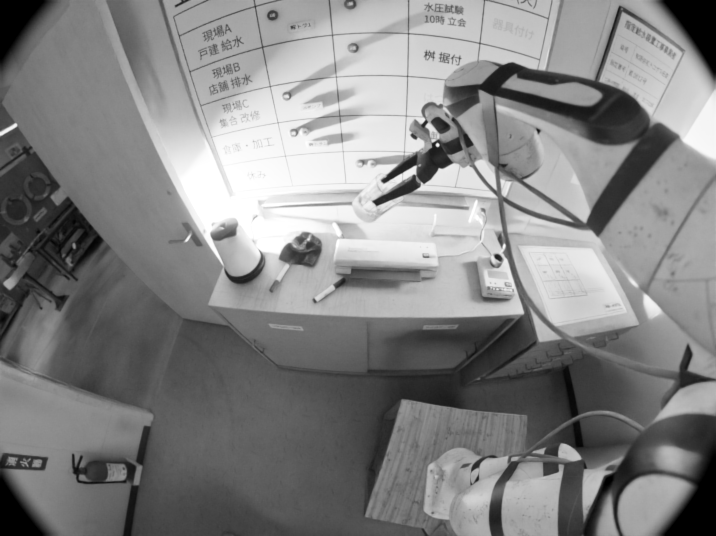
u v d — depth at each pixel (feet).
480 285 2.636
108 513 1.718
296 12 1.280
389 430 3.624
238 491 3.121
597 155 0.306
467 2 1.072
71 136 1.435
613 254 0.376
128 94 1.290
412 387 4.534
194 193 3.041
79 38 0.681
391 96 1.951
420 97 1.921
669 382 1.386
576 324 2.190
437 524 1.242
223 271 3.007
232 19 1.256
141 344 5.210
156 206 2.516
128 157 1.866
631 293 2.440
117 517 1.844
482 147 0.848
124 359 4.853
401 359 3.965
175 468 3.224
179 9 1.046
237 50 1.523
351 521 2.820
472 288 2.620
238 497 3.034
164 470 3.136
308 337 3.184
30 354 4.378
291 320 2.781
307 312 2.570
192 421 4.017
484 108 0.626
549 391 3.921
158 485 2.866
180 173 2.735
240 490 3.141
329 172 2.739
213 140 2.340
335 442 3.903
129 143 1.726
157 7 0.976
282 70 1.749
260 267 2.920
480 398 4.177
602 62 1.043
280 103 2.042
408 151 2.438
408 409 2.013
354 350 3.477
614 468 1.293
